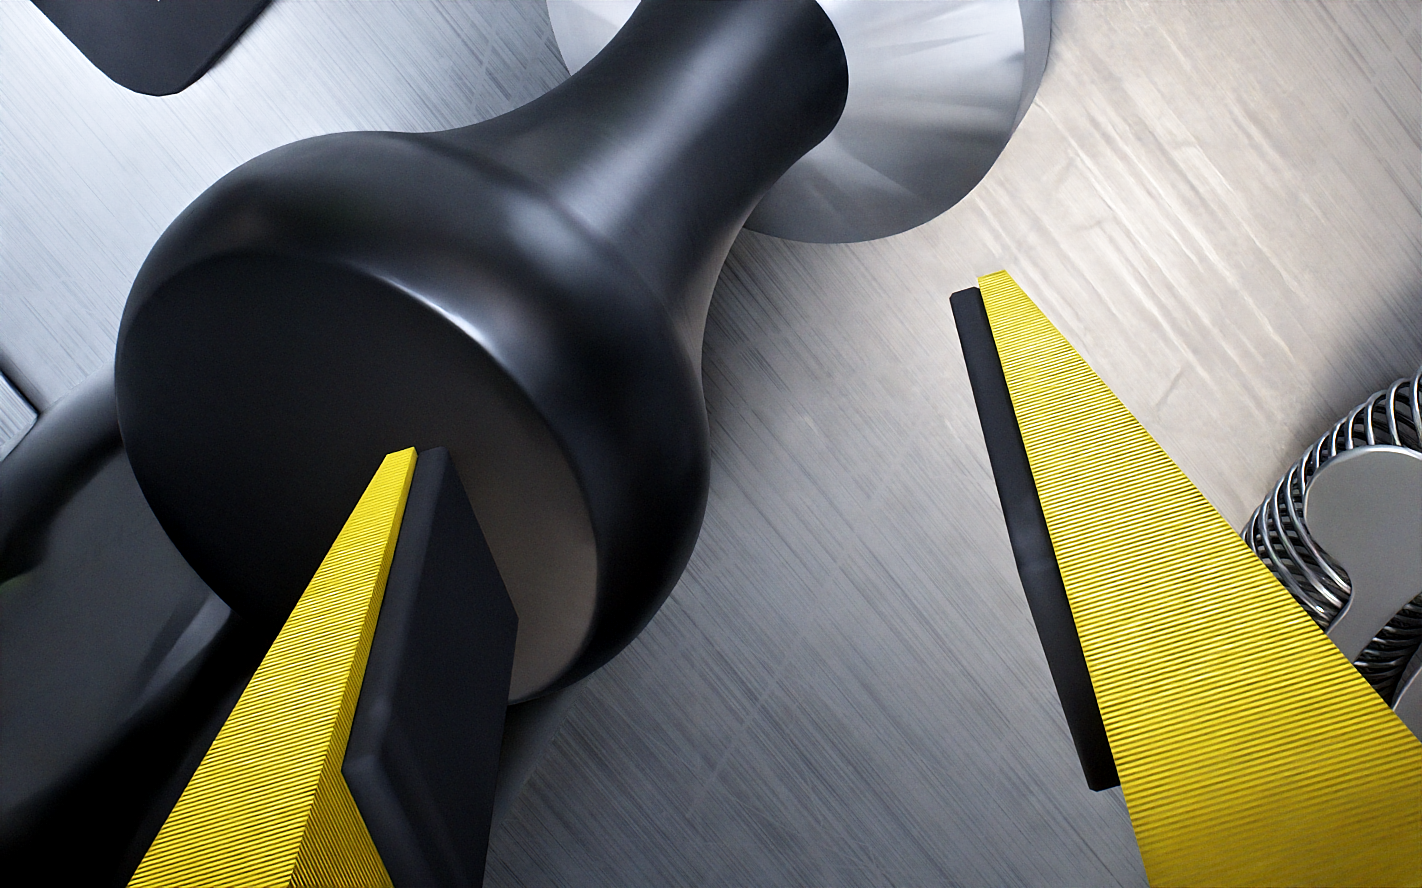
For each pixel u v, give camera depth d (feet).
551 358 0.481
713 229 0.595
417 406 0.488
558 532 0.492
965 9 0.678
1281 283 0.722
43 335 0.984
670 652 0.918
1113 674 0.309
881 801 0.910
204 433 0.520
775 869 0.955
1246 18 0.683
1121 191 0.730
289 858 0.329
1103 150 0.725
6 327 0.991
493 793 0.413
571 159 0.550
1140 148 0.719
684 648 0.914
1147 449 0.363
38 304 0.975
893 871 0.926
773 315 0.813
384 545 0.417
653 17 0.655
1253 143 0.702
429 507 0.432
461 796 0.393
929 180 0.714
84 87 0.900
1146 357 0.756
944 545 0.832
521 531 0.494
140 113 0.894
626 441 0.489
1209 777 0.282
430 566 0.418
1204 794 0.279
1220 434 0.759
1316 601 0.672
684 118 0.608
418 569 0.411
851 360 0.808
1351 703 0.287
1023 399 0.393
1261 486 0.762
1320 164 0.697
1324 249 0.710
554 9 0.748
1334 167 0.695
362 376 0.490
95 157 0.917
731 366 0.832
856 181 0.715
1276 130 0.697
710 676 0.915
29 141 0.928
